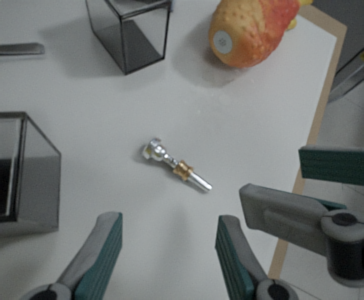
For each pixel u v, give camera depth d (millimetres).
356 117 1557
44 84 282
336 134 1459
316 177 180
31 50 282
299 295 1059
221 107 336
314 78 407
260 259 275
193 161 296
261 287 99
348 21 922
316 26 461
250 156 320
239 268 110
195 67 349
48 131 265
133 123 294
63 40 309
